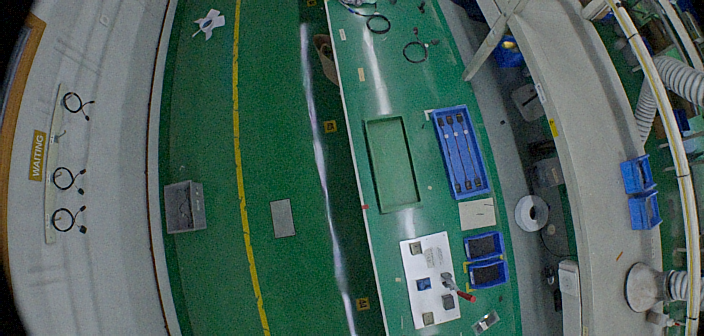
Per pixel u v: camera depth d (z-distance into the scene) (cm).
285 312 174.8
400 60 120.2
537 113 113.7
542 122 115.2
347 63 119.9
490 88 118.1
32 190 67.3
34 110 69.3
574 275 60.5
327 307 175.8
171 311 155.4
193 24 219.6
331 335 172.0
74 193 95.0
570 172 61.0
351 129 114.2
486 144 113.1
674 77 34.4
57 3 72.5
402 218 107.8
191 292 176.0
